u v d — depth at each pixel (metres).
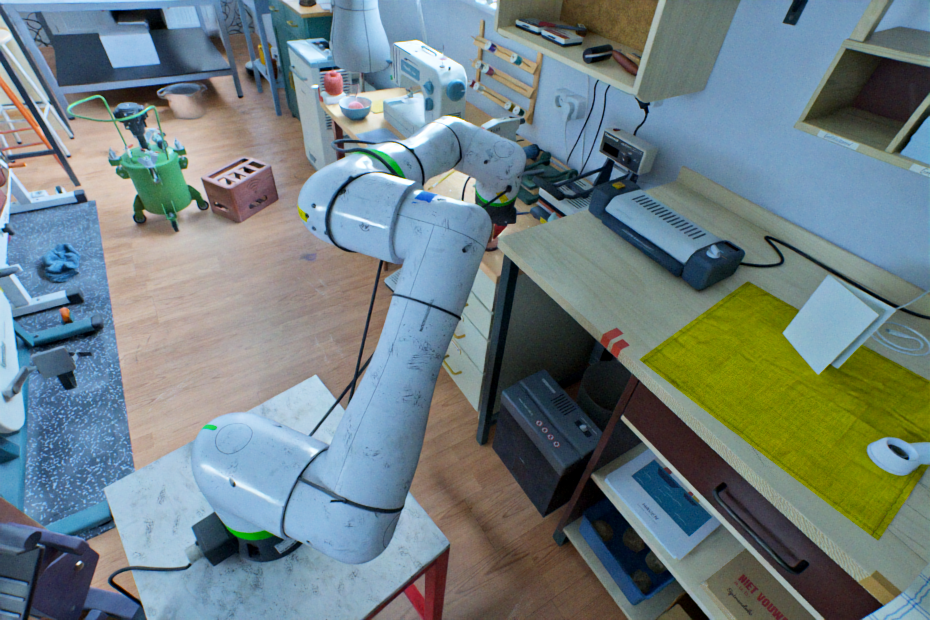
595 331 0.943
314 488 0.620
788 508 0.698
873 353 0.918
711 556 1.042
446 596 1.391
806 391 0.843
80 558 1.241
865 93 0.976
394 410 0.622
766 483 0.716
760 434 0.775
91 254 2.414
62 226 2.569
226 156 3.235
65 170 2.870
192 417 1.779
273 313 2.188
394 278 2.335
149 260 2.417
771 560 0.782
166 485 0.864
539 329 1.615
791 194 1.155
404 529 0.828
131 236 2.552
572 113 1.628
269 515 0.620
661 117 1.383
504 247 1.128
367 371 0.659
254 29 5.270
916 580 0.627
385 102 1.908
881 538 0.666
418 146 0.882
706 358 0.889
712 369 0.870
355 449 0.613
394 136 1.871
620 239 1.156
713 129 1.264
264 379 1.920
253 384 1.900
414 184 0.690
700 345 0.912
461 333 1.649
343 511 0.602
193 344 2.034
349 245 0.709
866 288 1.062
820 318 0.863
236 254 2.483
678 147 1.368
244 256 2.474
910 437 0.785
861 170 1.026
